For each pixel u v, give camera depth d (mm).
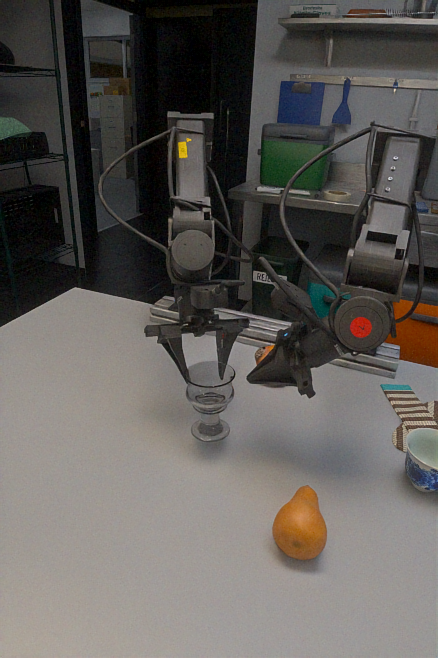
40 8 2470
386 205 562
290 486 628
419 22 1675
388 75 1976
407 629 451
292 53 2089
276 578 502
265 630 449
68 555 516
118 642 432
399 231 532
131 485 618
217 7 4065
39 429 713
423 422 752
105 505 585
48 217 2879
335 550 537
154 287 3182
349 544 545
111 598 473
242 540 546
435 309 1832
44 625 442
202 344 985
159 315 1065
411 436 630
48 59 2595
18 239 2786
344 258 2115
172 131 740
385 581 501
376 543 547
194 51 4326
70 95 2666
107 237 4268
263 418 763
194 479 633
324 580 501
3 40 2653
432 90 1934
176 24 4274
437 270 2020
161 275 3402
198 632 445
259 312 2226
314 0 1955
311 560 524
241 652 429
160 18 4305
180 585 490
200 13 4145
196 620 456
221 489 619
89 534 544
